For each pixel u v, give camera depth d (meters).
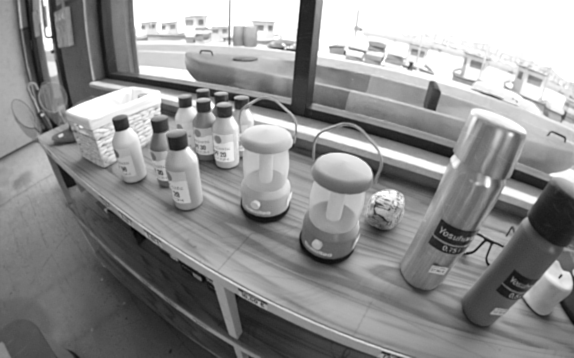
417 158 0.593
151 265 0.682
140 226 0.416
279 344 0.538
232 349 0.766
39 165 1.723
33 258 0.975
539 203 0.213
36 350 0.435
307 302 0.328
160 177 0.494
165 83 0.953
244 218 0.461
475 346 0.261
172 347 0.821
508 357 0.236
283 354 0.517
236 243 0.409
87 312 0.844
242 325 0.571
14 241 1.016
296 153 0.688
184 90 0.923
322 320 0.306
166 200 0.479
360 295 0.342
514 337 0.260
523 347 0.243
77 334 0.742
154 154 0.464
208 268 0.362
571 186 0.188
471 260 0.399
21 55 1.636
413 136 0.641
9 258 0.910
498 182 0.237
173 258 0.708
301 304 0.325
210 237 0.413
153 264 0.686
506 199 0.491
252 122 0.609
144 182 0.520
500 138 0.212
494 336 0.269
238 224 0.446
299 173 0.605
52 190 1.480
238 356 0.638
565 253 0.381
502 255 0.261
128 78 1.053
